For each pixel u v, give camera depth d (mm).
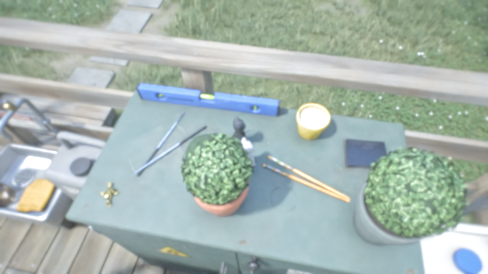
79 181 1049
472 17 3154
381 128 851
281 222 696
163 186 751
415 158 492
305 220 699
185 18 3221
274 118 874
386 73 753
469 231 837
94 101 1102
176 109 896
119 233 800
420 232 469
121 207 720
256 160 793
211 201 543
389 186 497
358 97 2497
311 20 3202
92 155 1105
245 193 619
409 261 646
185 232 684
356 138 832
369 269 637
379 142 807
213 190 523
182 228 690
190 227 691
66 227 1393
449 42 3003
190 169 535
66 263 1340
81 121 2226
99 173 773
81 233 1417
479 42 2949
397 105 2441
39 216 1330
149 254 1021
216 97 854
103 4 3379
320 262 646
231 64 776
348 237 676
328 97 2551
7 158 1442
